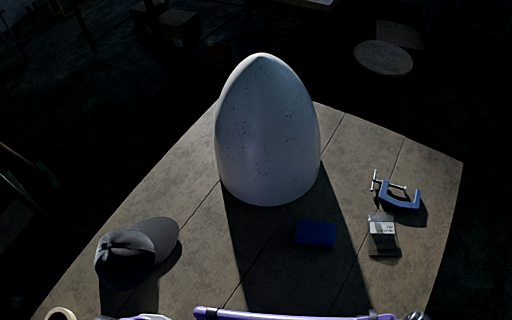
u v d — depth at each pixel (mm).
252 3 3231
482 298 1225
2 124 2419
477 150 1778
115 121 2215
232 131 644
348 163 846
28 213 1565
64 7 4128
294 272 678
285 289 656
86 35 2709
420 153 846
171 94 2335
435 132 1900
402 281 635
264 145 635
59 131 2229
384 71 1363
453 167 805
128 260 649
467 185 1631
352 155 862
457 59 2404
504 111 1978
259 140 629
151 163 1933
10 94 2735
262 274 681
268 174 686
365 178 812
